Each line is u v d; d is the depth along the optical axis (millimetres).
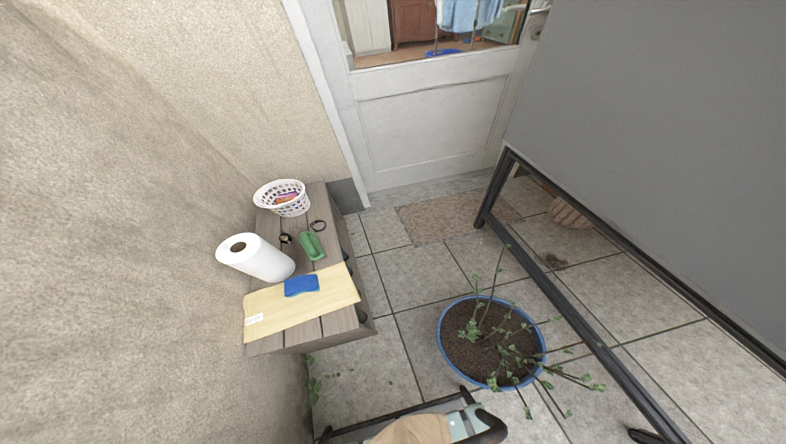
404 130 1305
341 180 1277
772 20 280
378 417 774
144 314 455
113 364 382
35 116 407
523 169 1624
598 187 559
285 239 859
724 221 377
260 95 820
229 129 895
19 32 432
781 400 808
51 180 395
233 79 760
